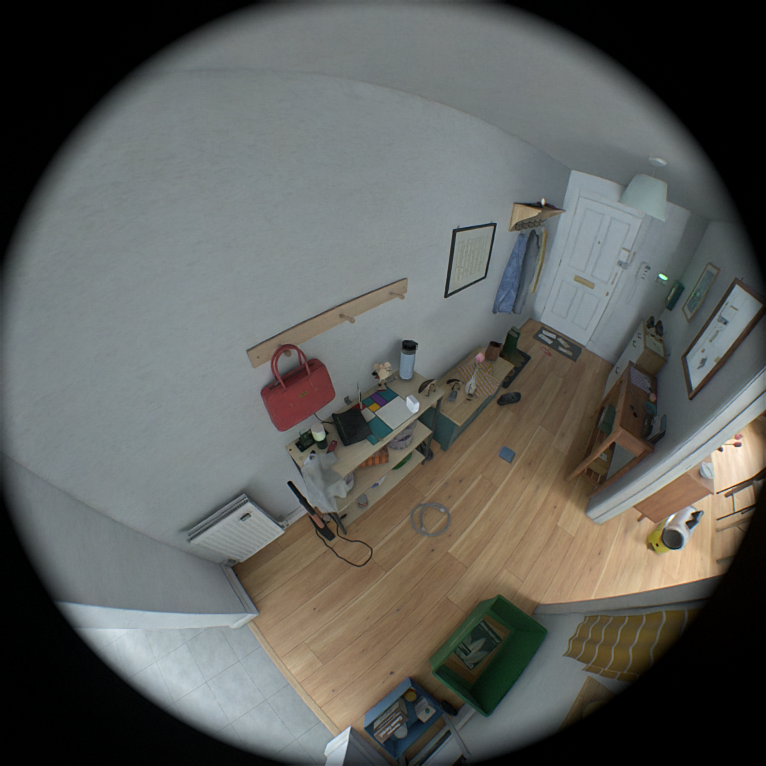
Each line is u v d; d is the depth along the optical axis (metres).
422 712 0.753
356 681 0.987
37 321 0.326
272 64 0.361
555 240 2.910
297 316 0.950
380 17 0.224
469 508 1.834
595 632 0.586
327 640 1.171
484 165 1.178
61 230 0.294
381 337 1.388
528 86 0.432
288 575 1.469
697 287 1.383
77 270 0.361
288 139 0.553
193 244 0.557
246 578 1.416
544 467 2.037
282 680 0.952
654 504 1.310
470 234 1.443
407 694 0.872
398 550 1.628
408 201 0.997
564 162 1.800
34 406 0.373
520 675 0.794
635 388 1.591
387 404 1.443
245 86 0.386
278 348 0.901
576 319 3.244
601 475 1.700
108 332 0.485
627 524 1.538
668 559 1.227
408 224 1.076
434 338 1.819
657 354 1.642
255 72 0.374
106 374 0.522
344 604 1.352
